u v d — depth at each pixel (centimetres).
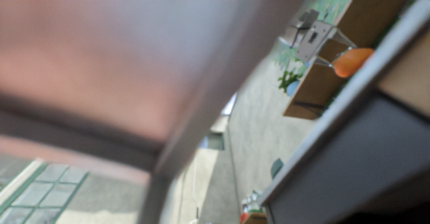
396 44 21.5
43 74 18.5
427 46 19.6
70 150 21.5
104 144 24.2
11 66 18.0
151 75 18.5
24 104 21.1
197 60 17.5
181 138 19.6
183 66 17.9
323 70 75.7
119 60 17.5
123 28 15.5
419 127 19.8
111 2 14.3
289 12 11.5
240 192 195.5
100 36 16.0
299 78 102.7
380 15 62.6
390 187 21.8
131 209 171.3
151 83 19.2
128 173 24.3
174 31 15.7
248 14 11.6
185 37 16.0
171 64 17.7
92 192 177.9
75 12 14.8
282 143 122.4
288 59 129.7
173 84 19.3
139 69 18.1
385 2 60.2
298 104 86.2
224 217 180.3
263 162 148.2
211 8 14.5
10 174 395.0
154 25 15.4
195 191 197.3
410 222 49.6
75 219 158.2
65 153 21.3
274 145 133.3
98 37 16.1
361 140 25.6
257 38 12.6
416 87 20.0
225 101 16.2
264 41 12.7
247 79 14.7
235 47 13.0
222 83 15.0
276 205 45.2
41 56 17.3
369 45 69.1
